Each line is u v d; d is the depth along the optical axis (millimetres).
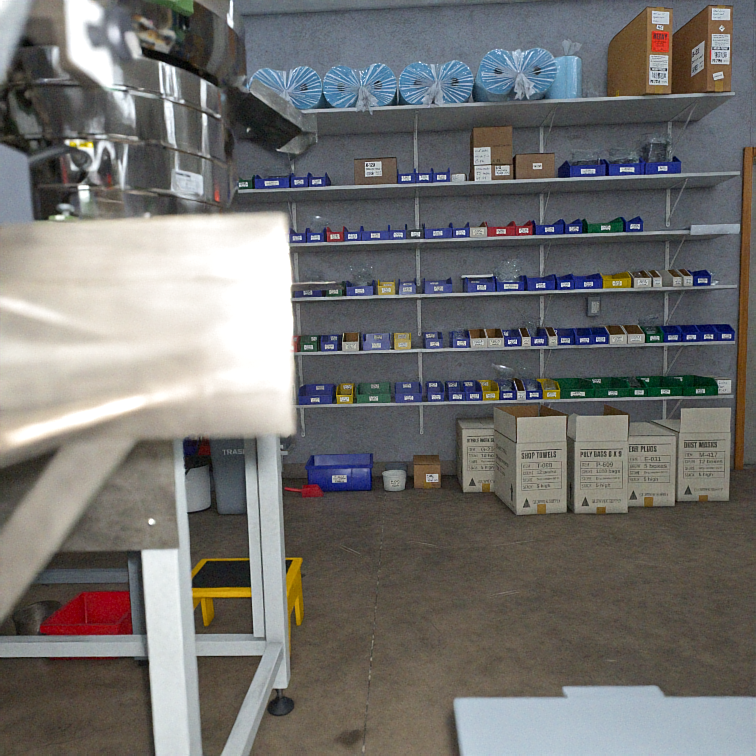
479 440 3426
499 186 3475
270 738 1422
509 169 3423
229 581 1792
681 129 3619
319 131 3618
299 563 1927
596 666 1681
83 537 795
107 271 336
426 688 1601
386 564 2444
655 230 3682
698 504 3118
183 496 832
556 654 1747
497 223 3711
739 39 3558
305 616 2021
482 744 620
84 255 335
